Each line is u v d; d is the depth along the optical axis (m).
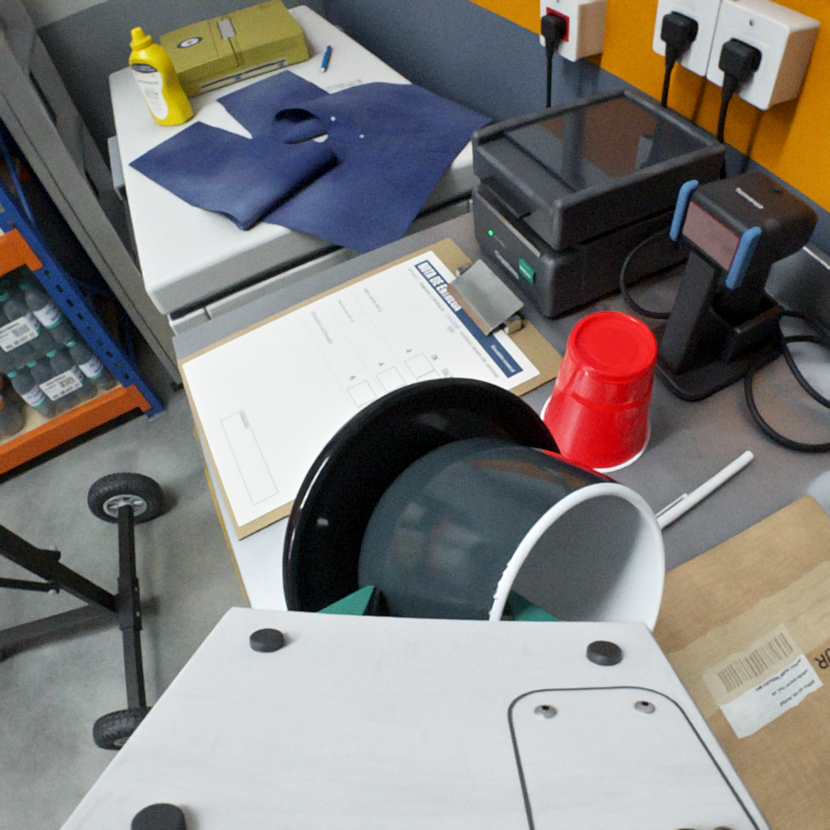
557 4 0.612
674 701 0.081
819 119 0.438
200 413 0.547
